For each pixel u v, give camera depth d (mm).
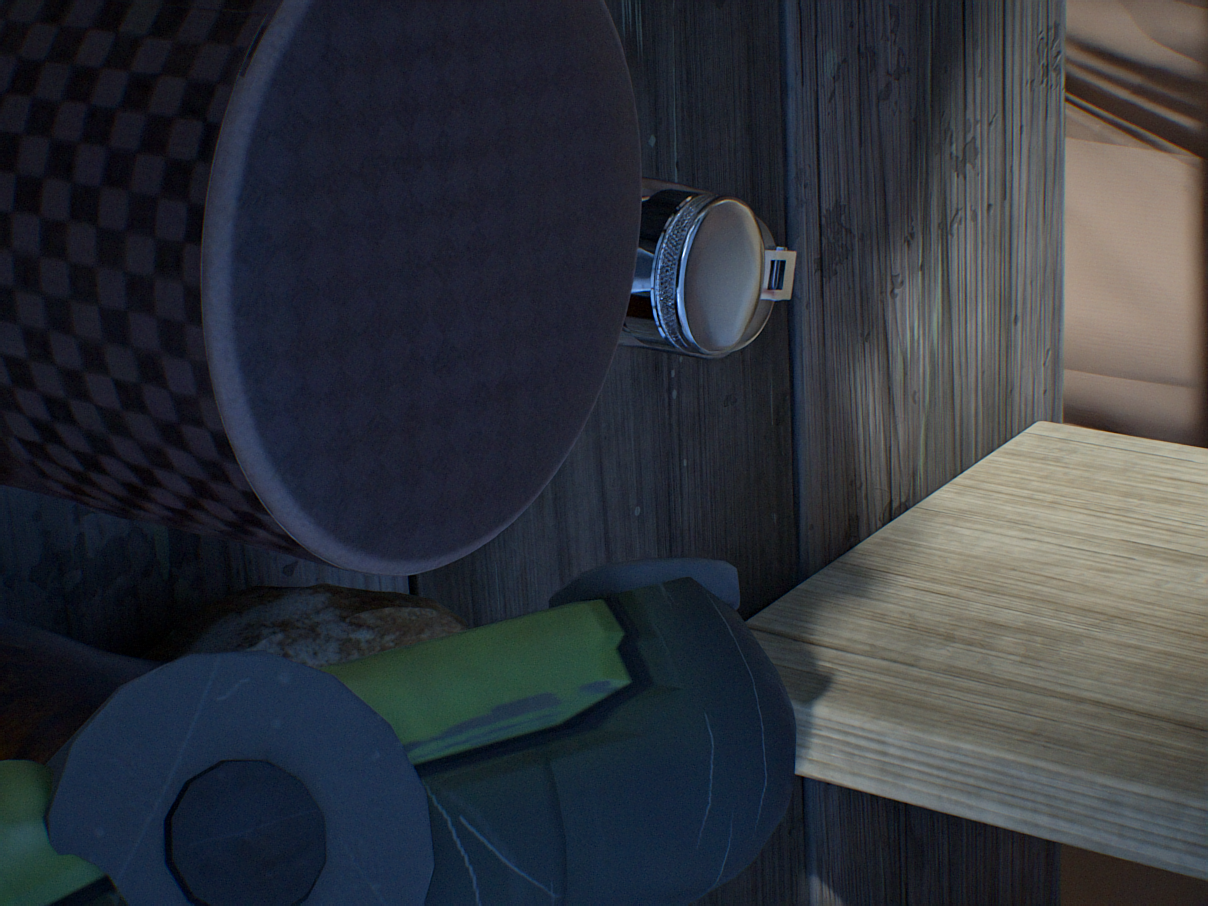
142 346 306
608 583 132
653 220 429
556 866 125
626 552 659
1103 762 625
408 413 324
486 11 324
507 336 338
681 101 646
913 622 701
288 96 300
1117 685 661
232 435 305
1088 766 624
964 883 845
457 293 328
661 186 455
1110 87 904
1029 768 629
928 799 649
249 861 117
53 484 339
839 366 728
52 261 310
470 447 336
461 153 324
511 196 333
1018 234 802
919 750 645
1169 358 912
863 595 718
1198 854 611
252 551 547
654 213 430
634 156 357
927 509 770
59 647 423
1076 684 663
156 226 300
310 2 301
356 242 311
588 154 346
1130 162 921
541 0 333
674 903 131
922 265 757
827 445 730
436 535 335
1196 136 901
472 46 323
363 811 120
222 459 309
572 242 346
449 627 512
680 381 666
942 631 695
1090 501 770
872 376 744
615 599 130
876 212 730
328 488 316
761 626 704
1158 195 917
